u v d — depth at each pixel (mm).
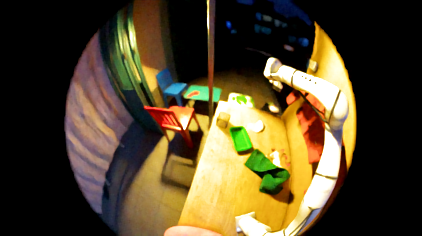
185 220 283
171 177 1042
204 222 283
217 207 345
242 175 456
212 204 357
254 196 368
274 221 216
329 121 76
